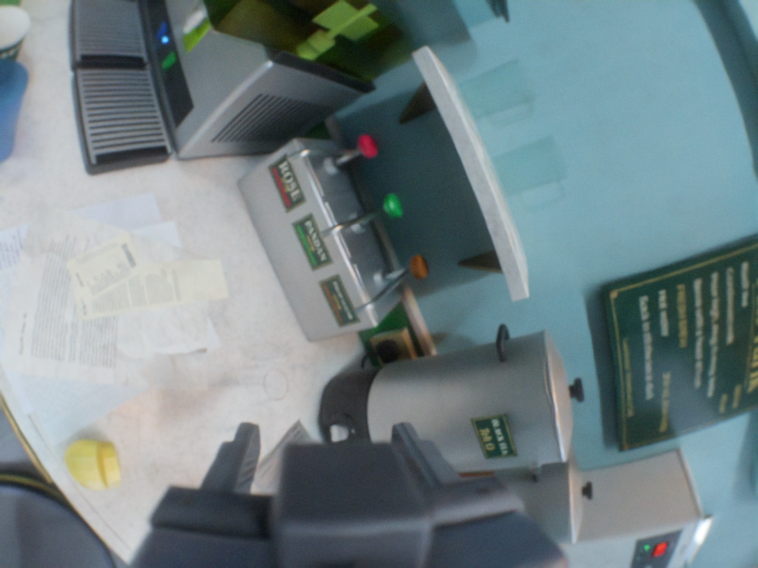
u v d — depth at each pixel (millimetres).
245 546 58
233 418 439
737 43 242
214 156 519
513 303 632
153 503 285
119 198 347
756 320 391
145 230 378
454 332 706
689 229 435
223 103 357
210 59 337
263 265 578
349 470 68
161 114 394
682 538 404
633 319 519
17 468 439
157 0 322
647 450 615
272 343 552
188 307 423
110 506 235
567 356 624
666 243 466
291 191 518
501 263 435
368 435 521
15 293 198
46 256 242
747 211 361
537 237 567
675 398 525
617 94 410
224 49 324
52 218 251
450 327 705
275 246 574
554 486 480
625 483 588
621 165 456
